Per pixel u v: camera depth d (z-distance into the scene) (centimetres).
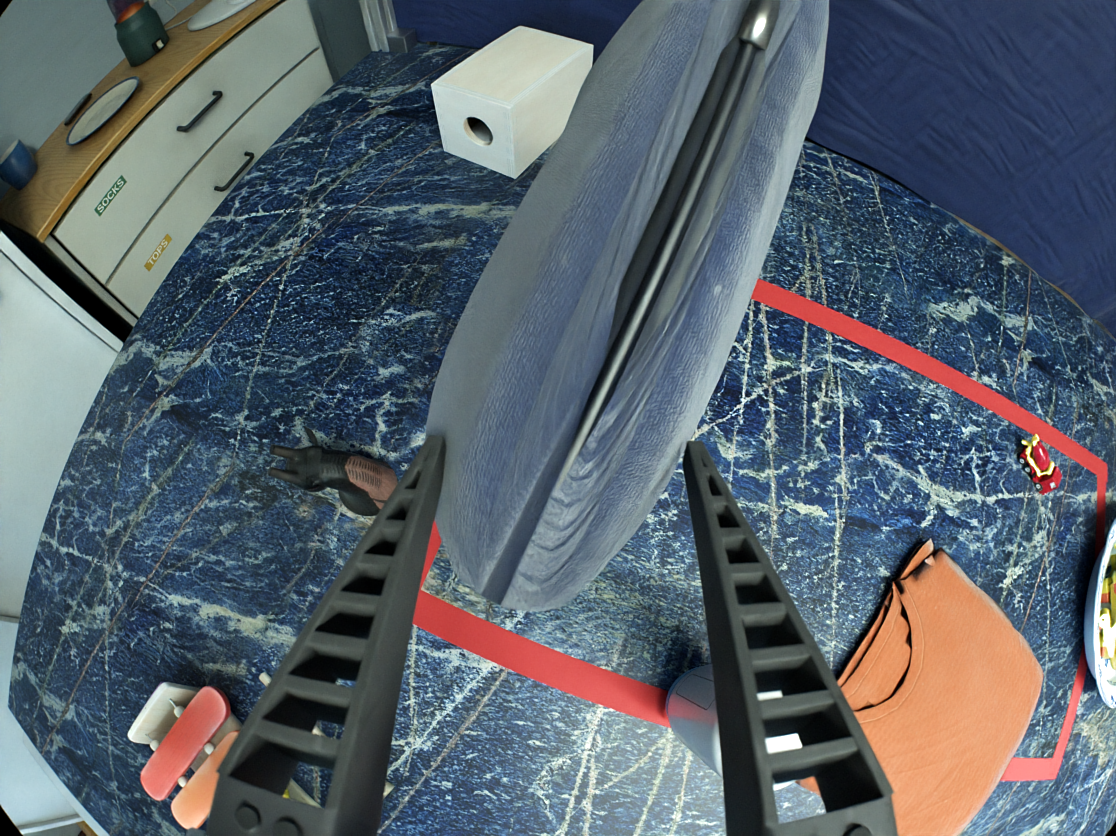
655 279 10.6
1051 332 55.4
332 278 54.5
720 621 8.8
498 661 40.8
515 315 11.6
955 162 54.3
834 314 54.0
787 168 13.8
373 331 52.0
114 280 71.1
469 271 54.7
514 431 11.0
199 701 32.4
